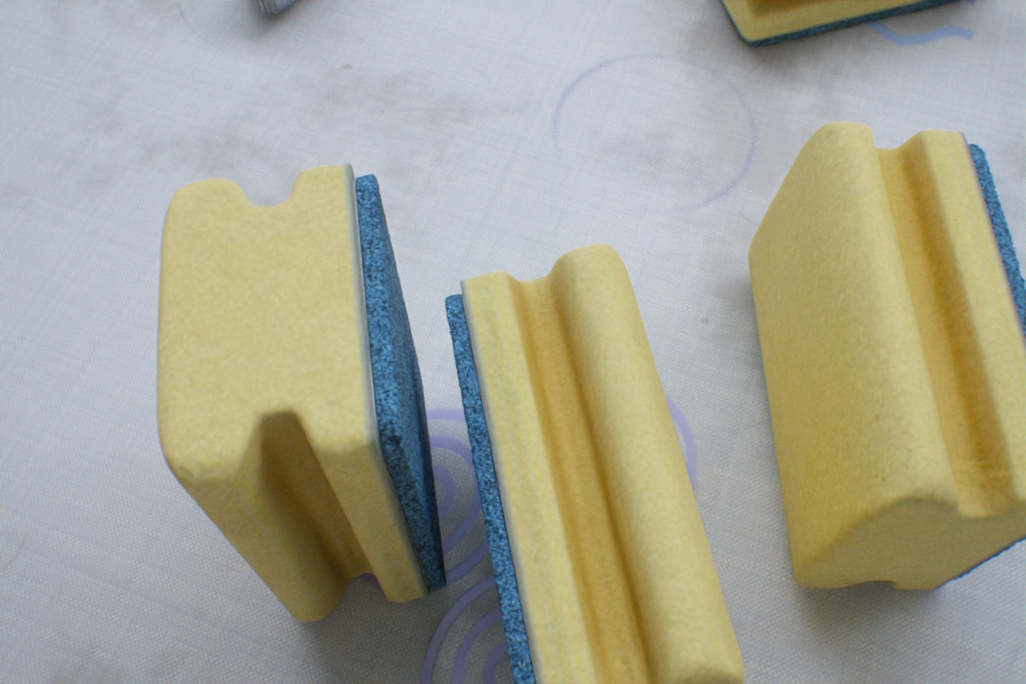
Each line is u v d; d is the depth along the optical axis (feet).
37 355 1.268
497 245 1.334
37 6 1.576
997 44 1.491
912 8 1.519
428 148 1.418
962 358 0.953
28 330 1.286
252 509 0.796
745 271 1.305
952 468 0.908
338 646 1.082
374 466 0.771
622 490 0.861
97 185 1.399
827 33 1.510
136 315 1.293
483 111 1.450
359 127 1.440
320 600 1.034
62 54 1.524
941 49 1.489
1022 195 1.355
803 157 1.080
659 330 1.265
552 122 1.437
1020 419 0.894
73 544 1.145
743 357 1.244
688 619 0.792
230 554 1.135
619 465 0.869
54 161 1.422
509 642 0.820
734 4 1.475
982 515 0.891
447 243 1.338
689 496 0.872
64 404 1.233
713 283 1.298
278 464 0.816
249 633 1.091
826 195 1.029
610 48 1.505
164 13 1.563
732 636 0.821
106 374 1.252
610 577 0.864
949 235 0.999
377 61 1.502
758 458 1.178
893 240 0.974
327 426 0.746
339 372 0.767
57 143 1.438
